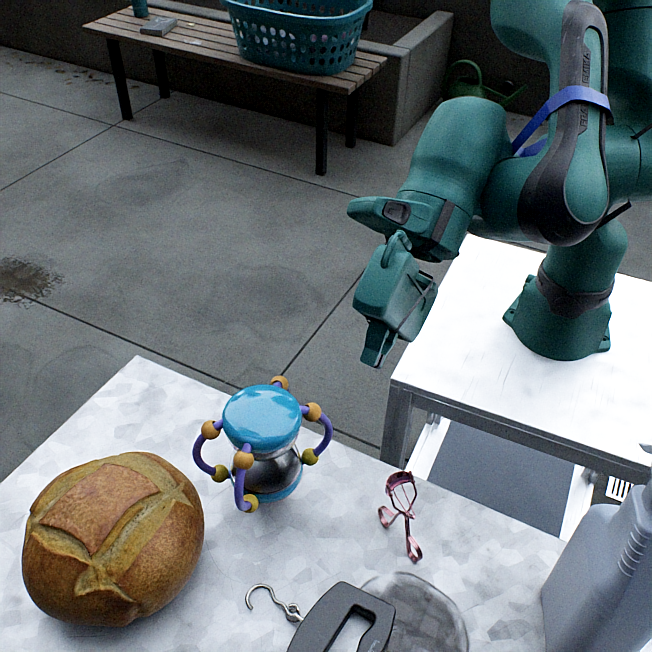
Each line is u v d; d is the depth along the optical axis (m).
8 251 2.492
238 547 0.714
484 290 1.221
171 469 0.693
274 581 0.687
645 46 0.822
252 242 2.569
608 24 0.831
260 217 2.701
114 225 2.635
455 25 3.358
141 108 3.436
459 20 3.333
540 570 0.702
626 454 0.950
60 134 3.202
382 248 0.637
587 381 1.055
